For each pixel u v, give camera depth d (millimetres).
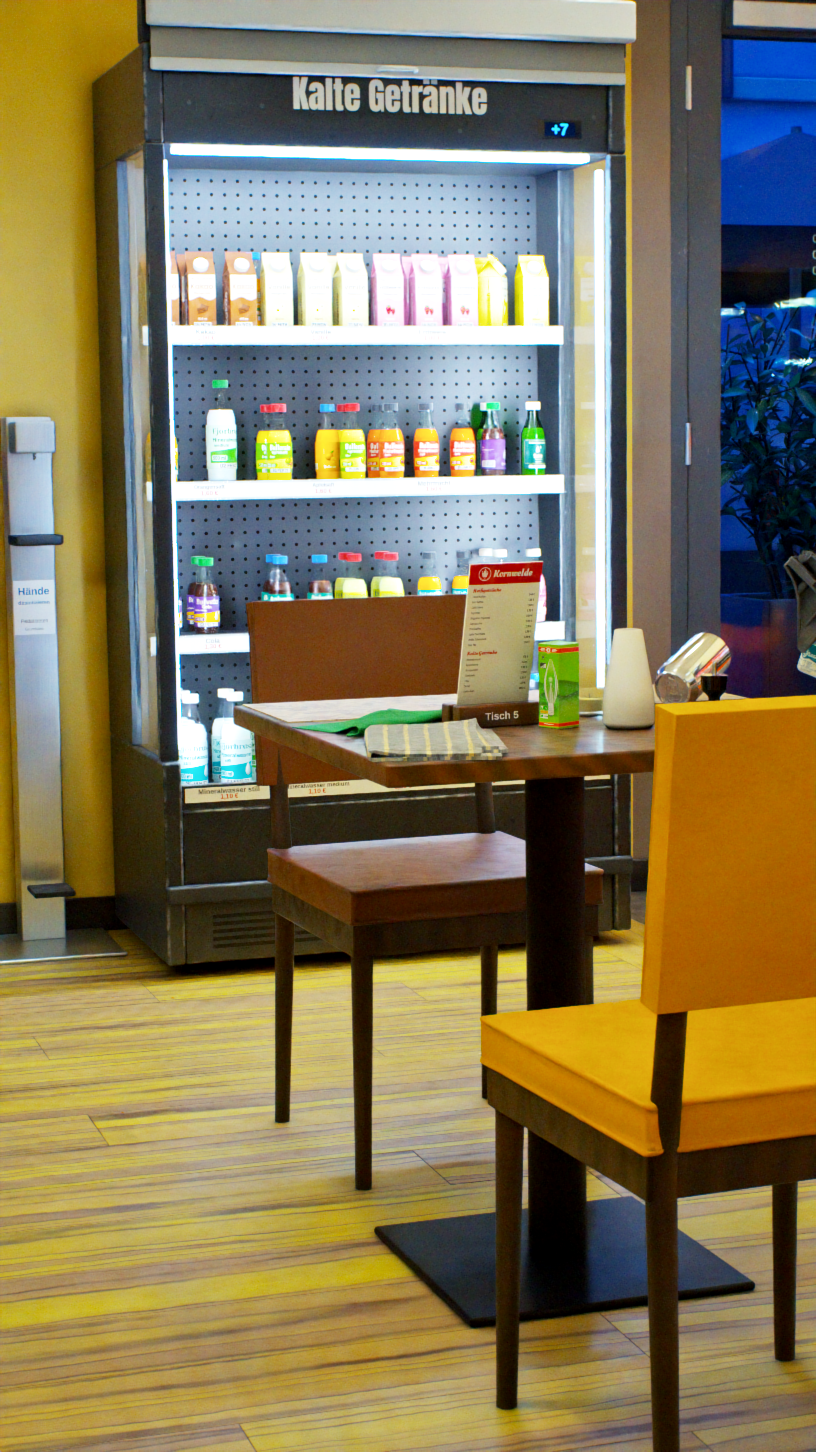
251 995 4952
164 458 4991
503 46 5093
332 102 5026
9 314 5422
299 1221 3508
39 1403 2852
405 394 5595
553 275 5558
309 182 5472
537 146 5171
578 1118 2548
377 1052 4475
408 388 5596
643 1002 2385
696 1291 3170
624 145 5221
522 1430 2756
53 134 5408
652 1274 2433
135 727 5346
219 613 5395
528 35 5065
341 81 5027
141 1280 3268
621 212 5234
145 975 5152
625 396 5284
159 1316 3132
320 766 3980
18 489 5370
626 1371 2926
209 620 5369
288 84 4994
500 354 5654
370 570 5616
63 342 5465
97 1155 3848
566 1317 3109
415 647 4039
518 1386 2884
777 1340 2952
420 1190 3646
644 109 5824
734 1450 2693
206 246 5418
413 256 5447
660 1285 2429
